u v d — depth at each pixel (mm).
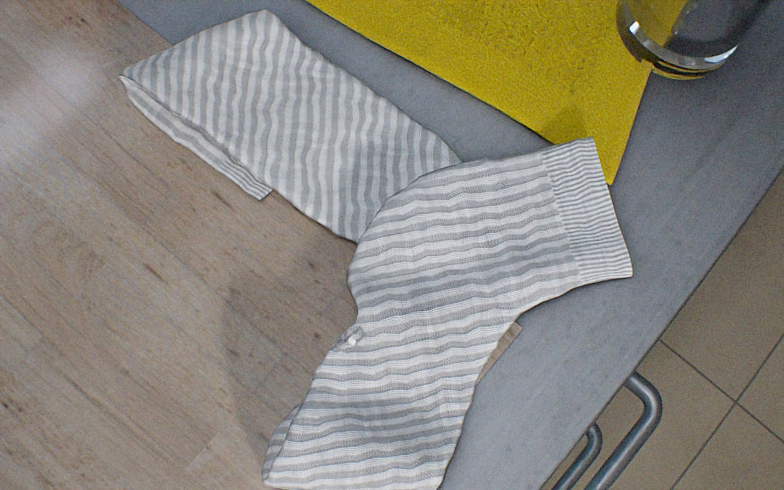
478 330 448
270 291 459
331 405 431
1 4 498
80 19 496
